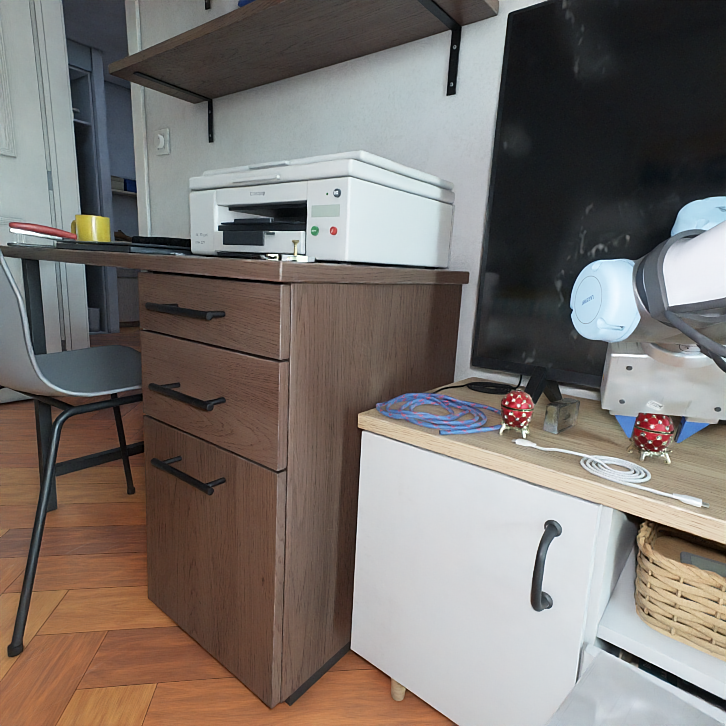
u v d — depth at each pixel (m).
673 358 0.496
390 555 0.748
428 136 1.096
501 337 0.817
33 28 2.284
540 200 0.752
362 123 1.205
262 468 0.713
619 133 0.678
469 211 1.056
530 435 0.693
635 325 0.352
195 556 0.862
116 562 1.197
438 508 0.682
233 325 0.716
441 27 1.024
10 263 2.296
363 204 0.743
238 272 0.677
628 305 0.346
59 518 1.383
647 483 0.552
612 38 0.672
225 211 0.936
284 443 0.694
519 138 0.762
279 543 0.720
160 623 1.007
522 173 0.765
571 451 0.610
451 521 0.671
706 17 0.611
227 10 1.460
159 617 1.023
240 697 0.848
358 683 0.886
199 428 0.807
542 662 0.613
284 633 0.761
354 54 1.169
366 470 0.758
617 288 0.345
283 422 0.686
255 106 1.436
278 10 0.992
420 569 0.715
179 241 1.419
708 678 0.531
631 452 0.643
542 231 0.756
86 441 1.948
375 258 0.787
